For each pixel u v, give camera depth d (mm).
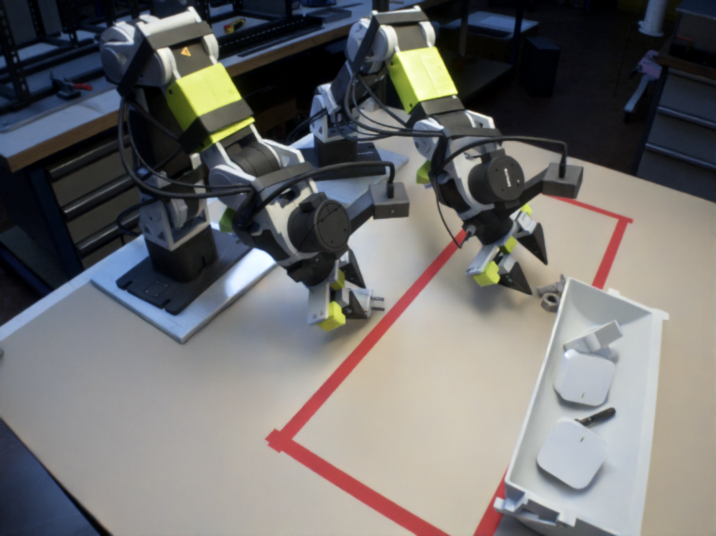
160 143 621
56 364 644
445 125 662
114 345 674
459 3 4388
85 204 1300
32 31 2350
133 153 653
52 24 2424
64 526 1244
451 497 518
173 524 488
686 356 662
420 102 674
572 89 3771
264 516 500
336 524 495
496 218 691
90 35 1863
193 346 676
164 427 578
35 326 697
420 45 699
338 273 649
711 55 1968
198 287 736
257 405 606
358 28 749
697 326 706
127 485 519
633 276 794
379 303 745
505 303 746
